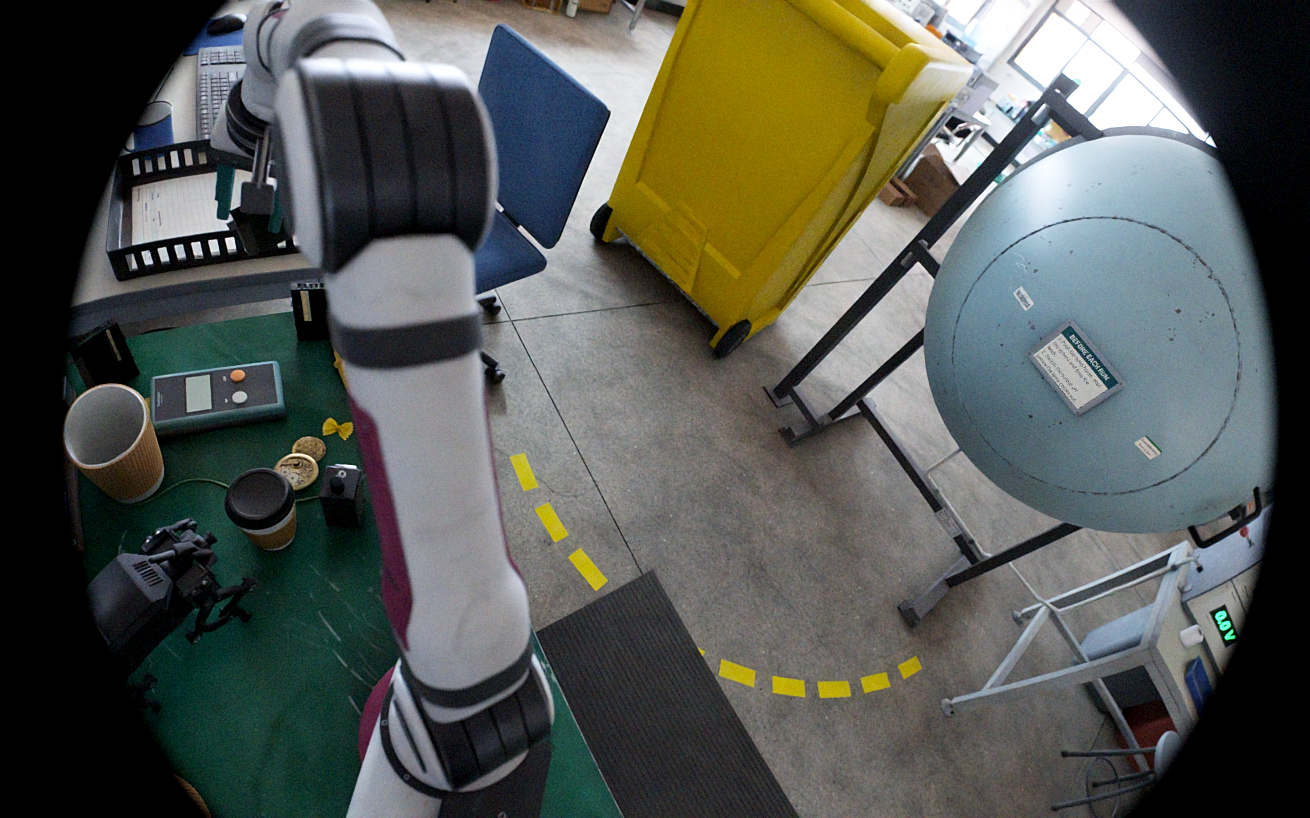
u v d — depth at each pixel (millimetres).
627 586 1515
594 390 1873
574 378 1866
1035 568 2371
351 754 484
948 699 1744
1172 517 988
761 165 1720
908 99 1319
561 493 1596
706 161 1836
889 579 1949
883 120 1368
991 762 1670
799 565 1814
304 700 492
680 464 1846
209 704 449
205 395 582
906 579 1985
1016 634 2071
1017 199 1098
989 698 1574
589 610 1431
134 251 615
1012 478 1199
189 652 465
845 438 2302
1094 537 2769
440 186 166
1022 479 1167
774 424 2163
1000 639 2016
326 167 142
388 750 360
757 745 1407
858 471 2216
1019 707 1858
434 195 166
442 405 198
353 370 188
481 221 183
